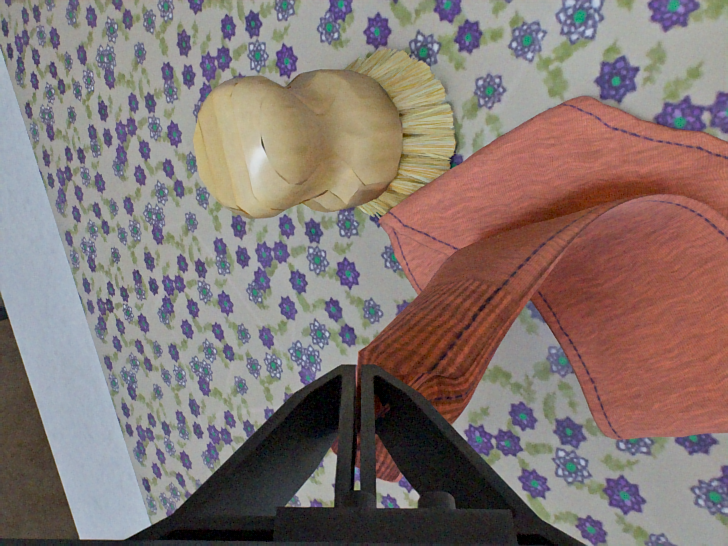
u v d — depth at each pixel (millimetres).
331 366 287
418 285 239
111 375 447
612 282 187
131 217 376
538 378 216
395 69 215
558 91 189
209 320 346
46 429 569
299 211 277
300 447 113
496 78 201
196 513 91
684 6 162
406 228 213
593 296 192
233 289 324
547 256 133
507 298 128
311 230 275
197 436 385
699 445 185
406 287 246
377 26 227
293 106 171
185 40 302
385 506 285
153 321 388
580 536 220
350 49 237
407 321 130
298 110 171
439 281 150
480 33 201
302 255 282
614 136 177
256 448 99
